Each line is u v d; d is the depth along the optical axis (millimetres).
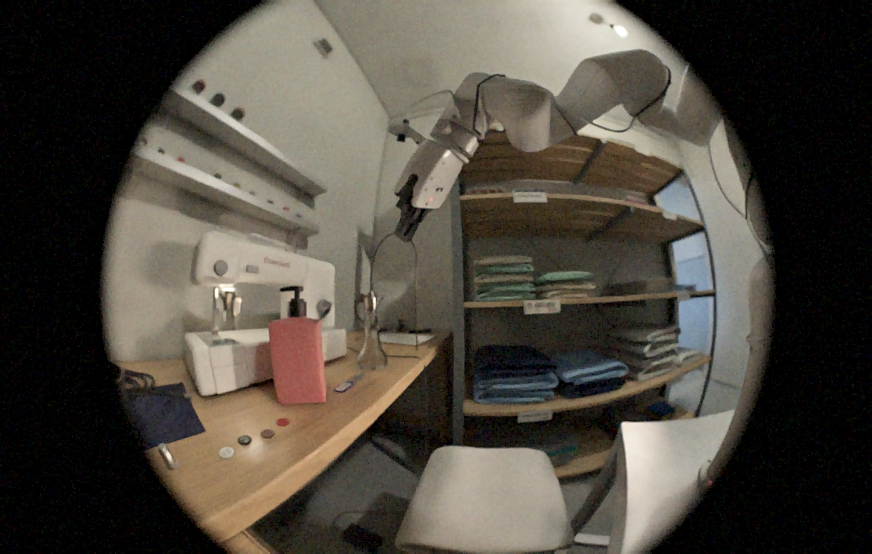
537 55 563
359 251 1082
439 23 413
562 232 900
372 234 1227
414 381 1093
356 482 576
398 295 1157
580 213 659
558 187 985
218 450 56
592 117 149
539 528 124
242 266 232
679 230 508
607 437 577
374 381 333
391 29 435
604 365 558
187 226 192
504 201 650
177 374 108
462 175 1030
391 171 1257
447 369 1057
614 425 578
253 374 210
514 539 115
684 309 1042
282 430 136
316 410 199
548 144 223
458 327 617
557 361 752
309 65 368
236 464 57
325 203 771
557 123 196
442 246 1121
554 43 402
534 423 743
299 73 350
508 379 621
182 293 195
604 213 619
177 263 176
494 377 648
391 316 1157
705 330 664
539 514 156
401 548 121
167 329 138
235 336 228
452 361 1054
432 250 1132
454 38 541
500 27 397
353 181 971
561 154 729
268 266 292
